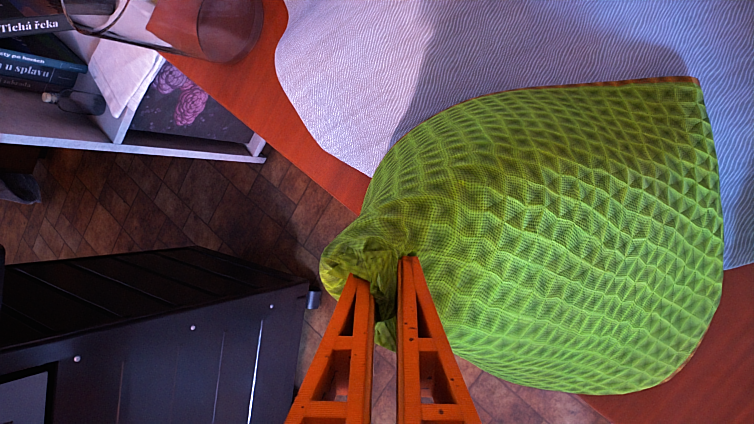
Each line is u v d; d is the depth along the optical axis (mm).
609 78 264
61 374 699
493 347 180
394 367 1161
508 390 1043
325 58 297
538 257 170
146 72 891
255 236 1341
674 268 219
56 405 701
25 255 1838
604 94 245
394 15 266
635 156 211
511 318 172
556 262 176
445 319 154
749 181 239
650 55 257
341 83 296
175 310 852
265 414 1120
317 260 1253
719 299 238
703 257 225
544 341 192
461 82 271
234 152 1236
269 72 371
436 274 147
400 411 98
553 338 193
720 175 245
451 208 149
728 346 245
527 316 176
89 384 739
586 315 198
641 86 247
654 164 214
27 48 907
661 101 240
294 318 1150
